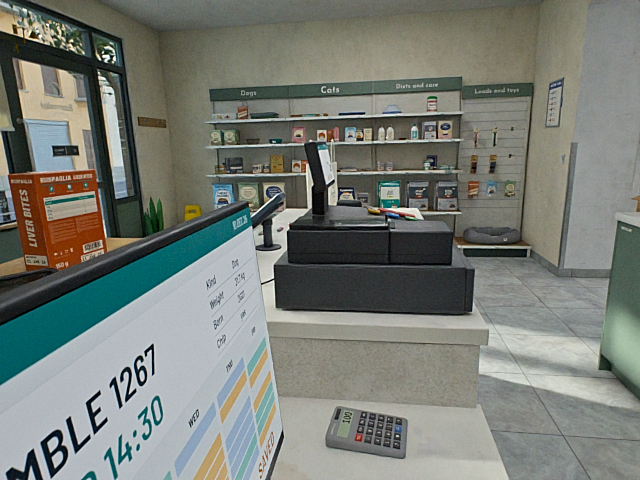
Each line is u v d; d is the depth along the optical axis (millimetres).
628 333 2015
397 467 689
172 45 4987
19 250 3112
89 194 662
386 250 853
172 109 5168
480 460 699
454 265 841
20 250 3121
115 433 223
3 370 162
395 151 4862
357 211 1144
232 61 4929
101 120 4005
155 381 263
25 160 3157
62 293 195
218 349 361
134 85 4497
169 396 278
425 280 844
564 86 3762
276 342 866
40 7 3278
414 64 4651
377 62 4701
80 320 204
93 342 212
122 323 236
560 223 3830
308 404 864
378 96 4749
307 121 4928
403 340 822
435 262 844
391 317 856
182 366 298
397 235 843
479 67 4563
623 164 3572
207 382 335
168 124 5220
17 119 3080
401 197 4975
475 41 4510
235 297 410
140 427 245
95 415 209
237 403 393
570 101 3642
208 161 5256
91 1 3820
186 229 323
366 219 1038
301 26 4730
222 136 4973
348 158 4959
